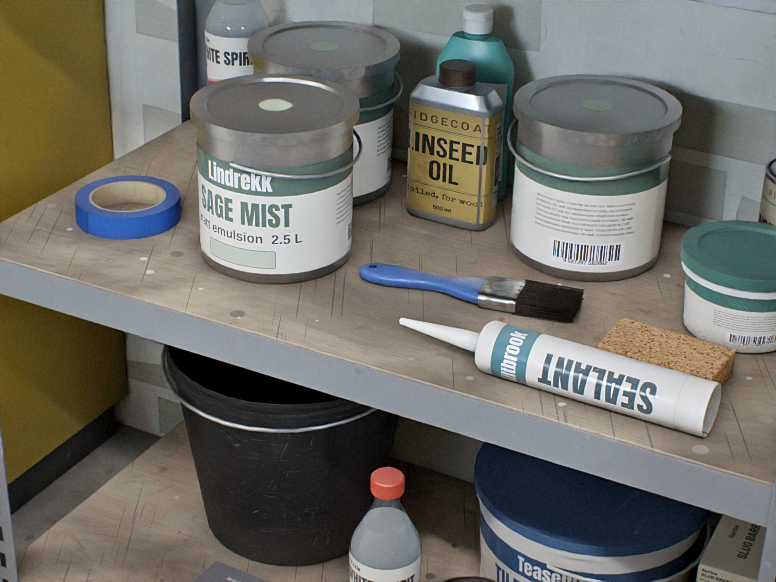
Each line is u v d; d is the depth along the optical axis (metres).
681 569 1.623
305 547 1.766
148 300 1.471
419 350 1.397
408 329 1.432
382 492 1.536
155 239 1.590
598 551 1.549
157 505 1.887
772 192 1.480
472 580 1.583
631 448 1.269
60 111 1.896
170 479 1.937
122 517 1.863
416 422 1.963
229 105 1.494
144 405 2.193
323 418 1.646
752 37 1.544
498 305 1.461
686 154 1.631
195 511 1.877
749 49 1.551
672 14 1.574
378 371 1.366
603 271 1.519
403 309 1.467
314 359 1.396
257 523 1.747
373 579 1.564
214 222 1.500
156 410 2.185
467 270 1.544
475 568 1.791
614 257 1.514
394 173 1.760
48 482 2.084
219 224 1.496
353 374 1.381
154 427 2.202
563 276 1.528
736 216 1.633
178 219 1.627
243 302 1.471
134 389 2.189
